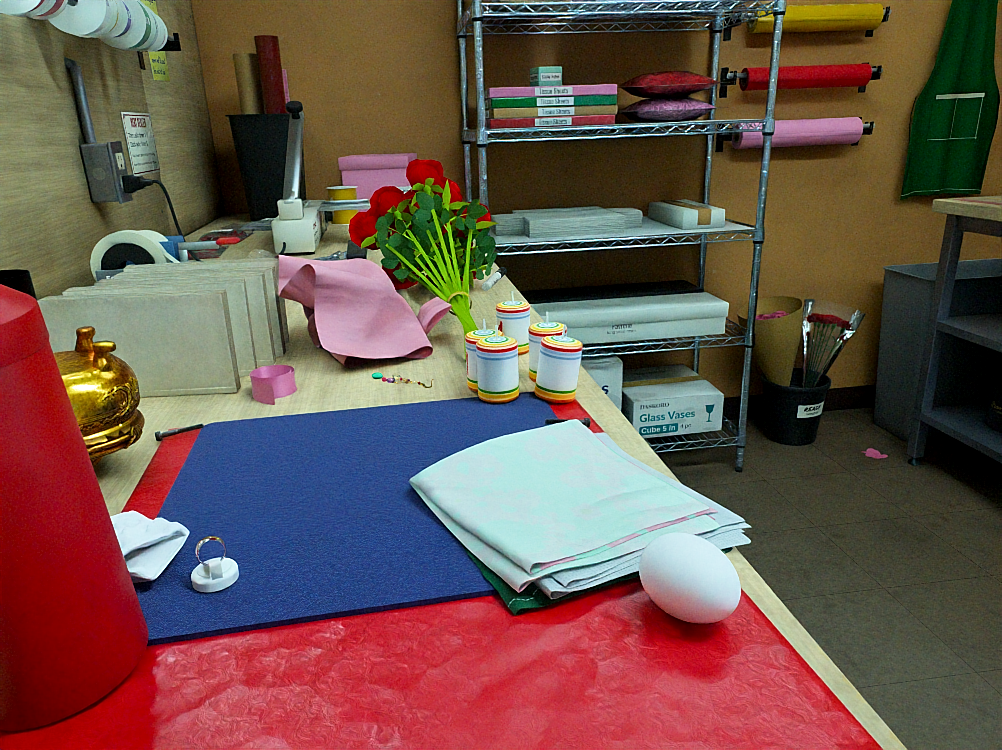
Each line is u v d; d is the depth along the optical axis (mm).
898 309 2659
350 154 2421
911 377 2635
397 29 2324
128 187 1346
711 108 2205
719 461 2610
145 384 744
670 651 369
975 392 2669
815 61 2557
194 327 725
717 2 2098
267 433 641
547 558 413
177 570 445
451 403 695
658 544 390
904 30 2571
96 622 339
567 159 2534
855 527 2172
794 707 333
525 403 689
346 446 609
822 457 2616
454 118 2434
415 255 1085
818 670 355
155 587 429
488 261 1169
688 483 2460
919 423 2483
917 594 1867
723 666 358
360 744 320
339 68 2334
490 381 682
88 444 537
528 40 2393
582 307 2349
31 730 336
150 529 461
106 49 1477
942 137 2642
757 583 421
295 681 358
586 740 318
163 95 1837
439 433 628
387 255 1092
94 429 540
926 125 2652
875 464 2553
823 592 1884
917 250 2849
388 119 2404
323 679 358
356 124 2394
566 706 337
